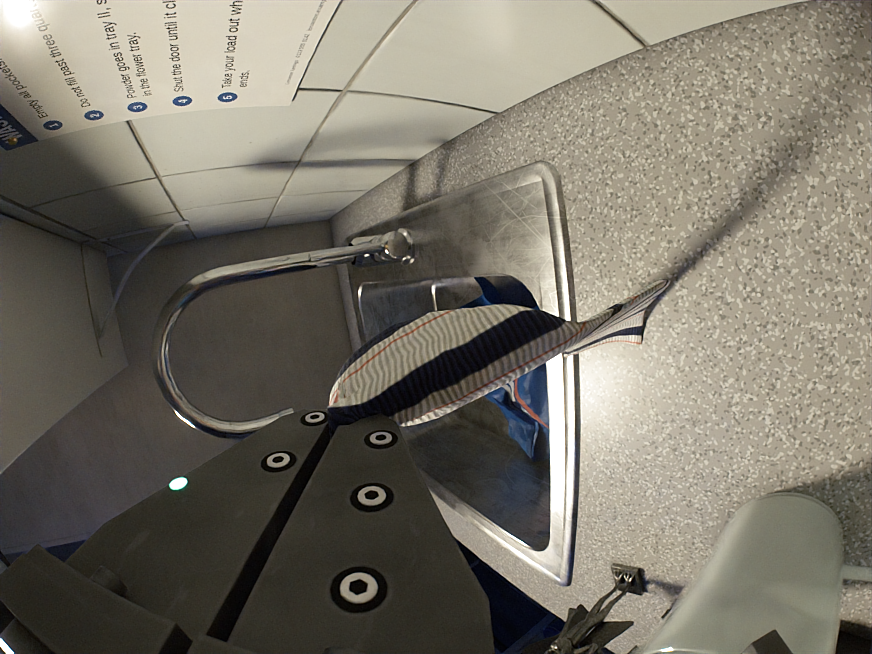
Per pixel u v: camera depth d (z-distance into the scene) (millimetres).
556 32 157
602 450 276
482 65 196
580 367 283
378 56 170
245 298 659
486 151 316
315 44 140
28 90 65
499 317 96
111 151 165
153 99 133
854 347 104
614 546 275
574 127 233
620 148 208
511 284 565
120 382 502
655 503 234
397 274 520
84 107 104
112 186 221
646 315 223
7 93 55
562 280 276
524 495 499
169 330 305
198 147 222
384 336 114
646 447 238
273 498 55
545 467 555
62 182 164
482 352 92
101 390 475
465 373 91
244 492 55
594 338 229
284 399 716
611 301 246
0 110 59
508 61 192
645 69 172
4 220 146
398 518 53
